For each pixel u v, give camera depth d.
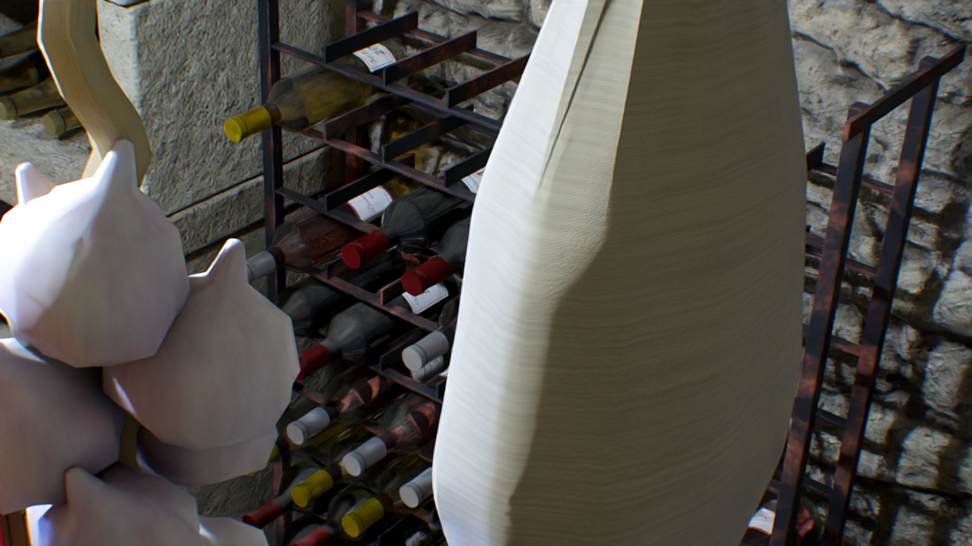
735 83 0.608
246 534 0.486
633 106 0.584
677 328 0.622
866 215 1.762
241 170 2.052
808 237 1.526
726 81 0.603
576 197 0.591
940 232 1.710
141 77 1.847
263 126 1.875
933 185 1.702
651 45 0.581
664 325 0.619
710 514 0.689
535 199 0.597
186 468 0.463
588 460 0.633
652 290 0.609
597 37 0.583
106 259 0.383
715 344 0.635
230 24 1.938
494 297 0.620
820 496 1.965
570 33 0.588
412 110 2.170
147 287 0.391
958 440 1.804
